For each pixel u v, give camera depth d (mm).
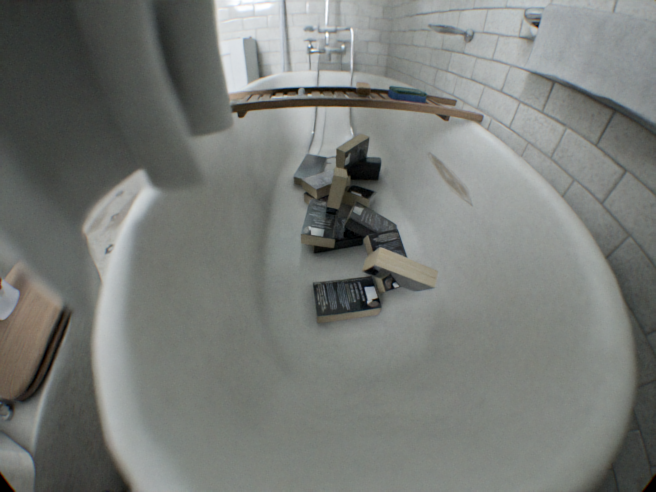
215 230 437
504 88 423
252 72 1037
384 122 1028
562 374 157
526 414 151
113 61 82
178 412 119
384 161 1070
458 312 501
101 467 233
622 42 94
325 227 695
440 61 668
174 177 159
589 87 173
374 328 566
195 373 184
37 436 117
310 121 1175
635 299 168
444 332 510
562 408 118
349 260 725
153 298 184
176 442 94
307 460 163
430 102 564
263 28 988
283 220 840
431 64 731
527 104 369
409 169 870
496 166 426
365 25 1018
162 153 140
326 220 716
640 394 117
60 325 247
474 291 469
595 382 108
